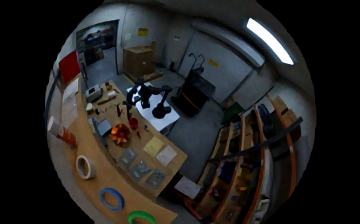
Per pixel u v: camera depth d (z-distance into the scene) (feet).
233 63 6.729
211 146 6.790
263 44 2.286
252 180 2.435
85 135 0.672
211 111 9.449
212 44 6.637
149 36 6.723
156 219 0.436
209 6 1.760
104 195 0.362
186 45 8.387
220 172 3.697
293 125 0.871
